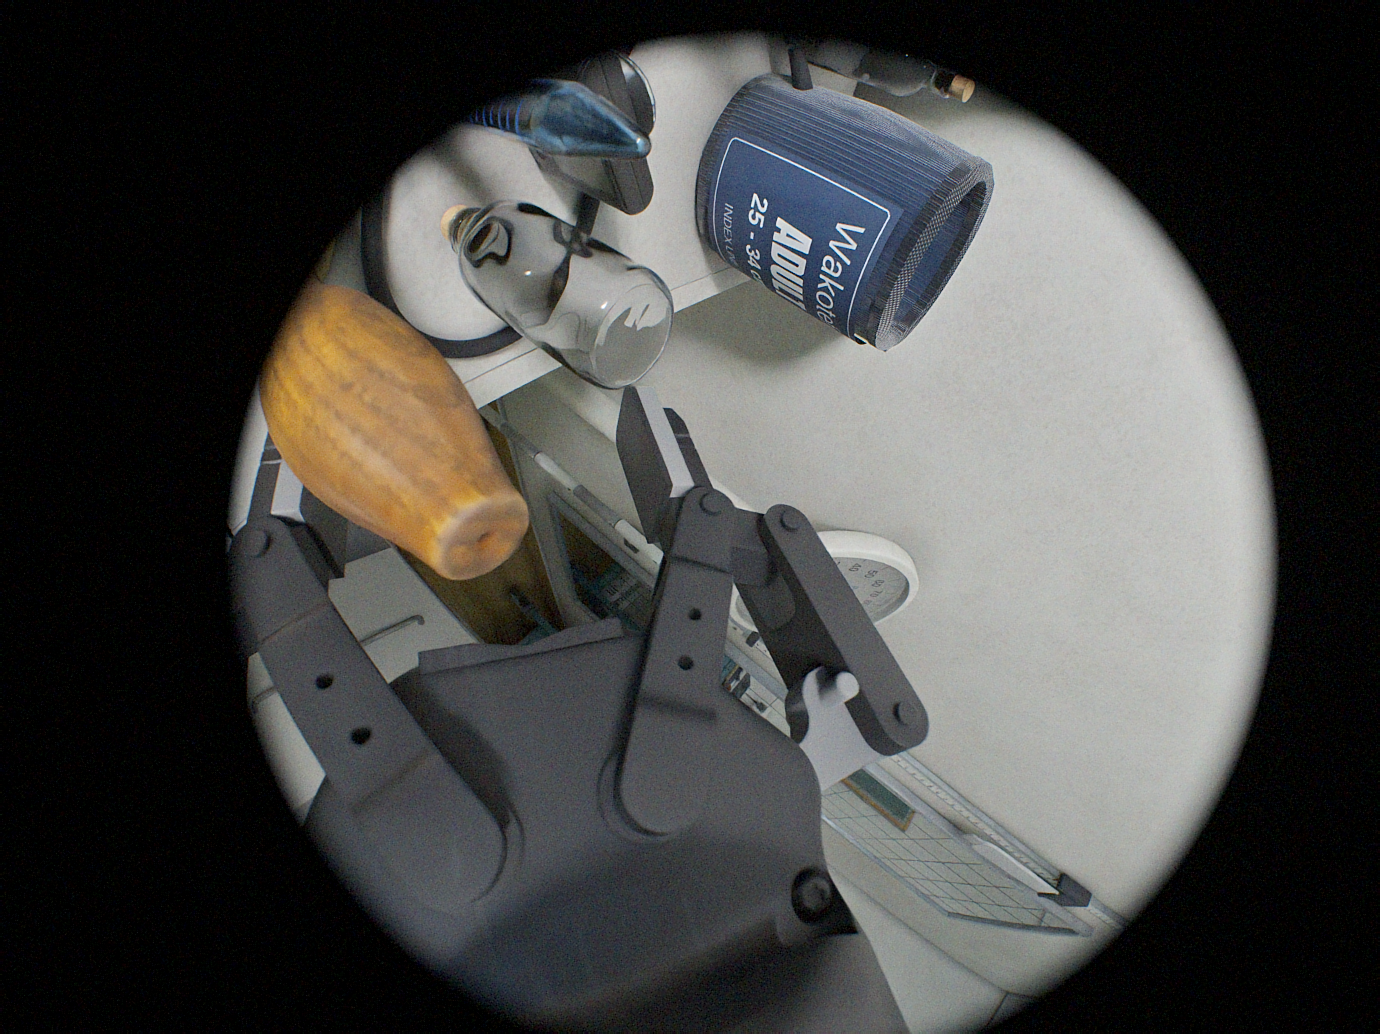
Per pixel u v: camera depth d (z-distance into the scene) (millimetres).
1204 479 303
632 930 53
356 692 51
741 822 66
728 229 239
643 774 57
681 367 586
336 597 718
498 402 996
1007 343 342
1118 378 306
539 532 1448
